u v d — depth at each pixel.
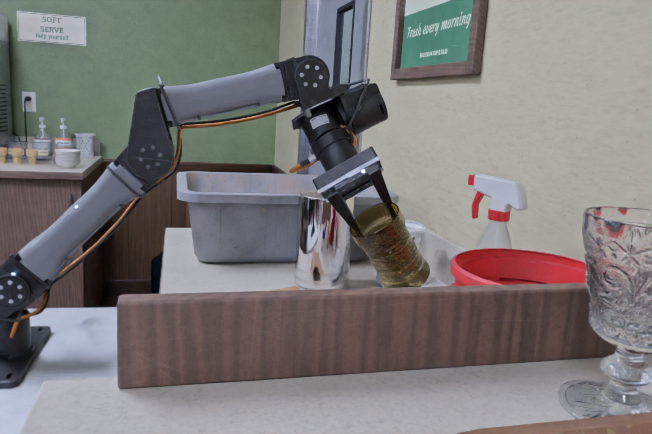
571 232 0.913
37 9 3.177
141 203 3.527
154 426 0.351
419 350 0.443
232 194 1.260
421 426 0.369
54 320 0.957
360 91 0.831
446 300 0.440
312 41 2.783
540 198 0.991
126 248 3.559
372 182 0.800
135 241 3.564
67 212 0.776
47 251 0.773
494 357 0.462
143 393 0.388
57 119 3.316
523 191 0.870
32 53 3.215
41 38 3.207
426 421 0.375
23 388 0.736
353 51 2.178
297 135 2.990
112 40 3.304
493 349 0.461
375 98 0.838
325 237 1.155
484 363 0.461
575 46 0.908
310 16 2.757
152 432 0.344
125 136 3.428
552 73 0.963
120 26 3.300
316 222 1.152
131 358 0.387
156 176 0.773
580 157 0.894
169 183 3.544
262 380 0.416
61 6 3.204
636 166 0.785
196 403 0.380
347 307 0.420
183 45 3.406
